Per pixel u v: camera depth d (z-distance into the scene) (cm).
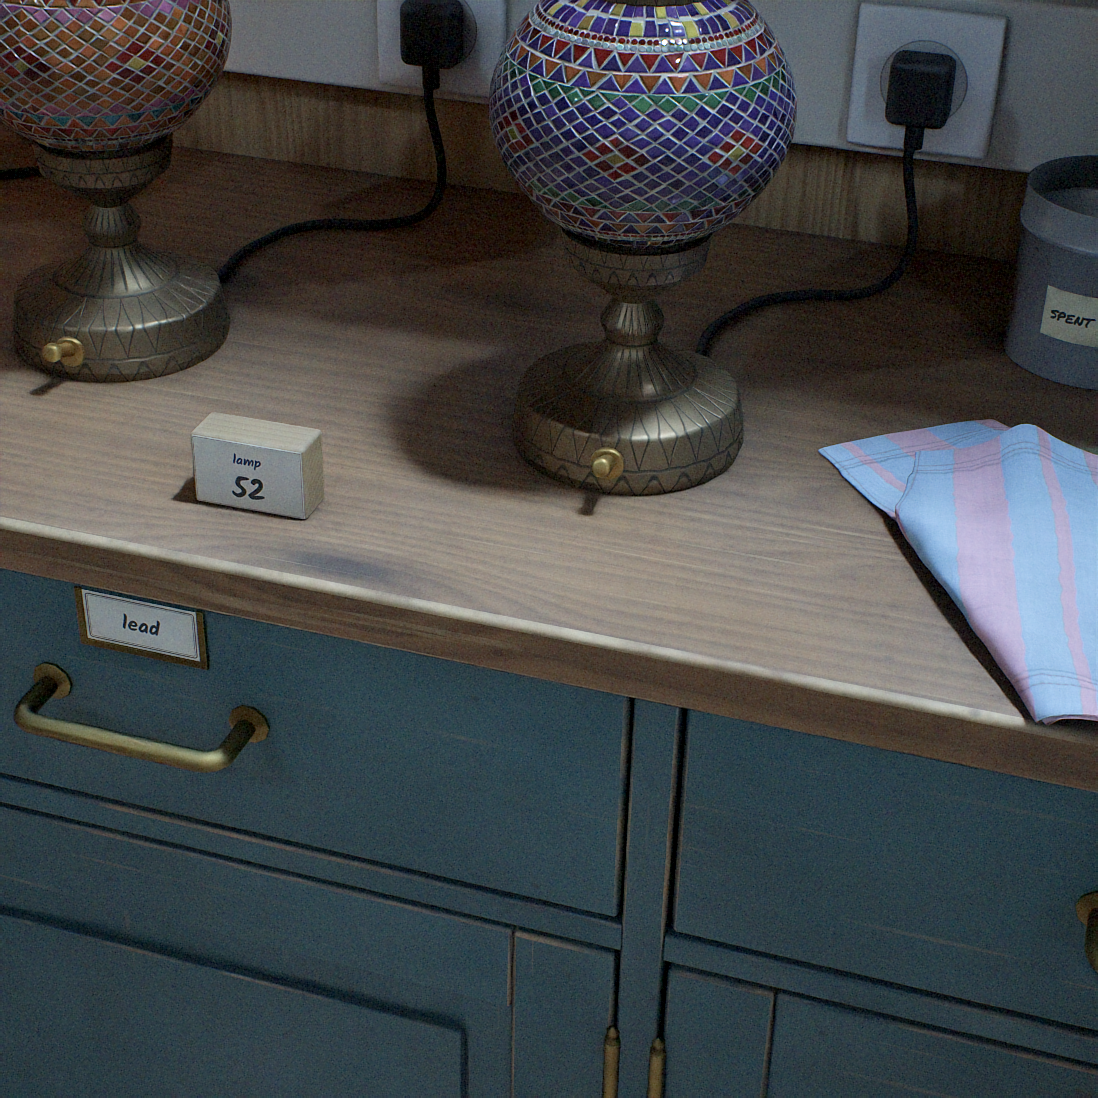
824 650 82.6
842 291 113.5
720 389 96.1
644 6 83.5
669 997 95.5
